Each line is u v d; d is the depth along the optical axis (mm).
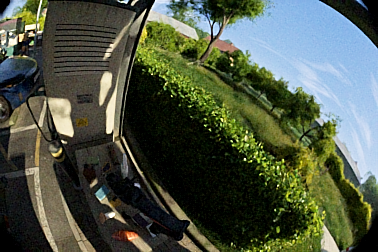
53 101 518
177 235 311
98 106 838
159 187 1533
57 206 665
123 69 1263
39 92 612
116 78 803
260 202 940
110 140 1186
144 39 9020
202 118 1410
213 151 1375
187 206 1447
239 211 1060
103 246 654
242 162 1108
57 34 302
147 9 897
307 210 661
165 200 1419
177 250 957
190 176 1777
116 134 1914
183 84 1774
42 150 965
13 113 702
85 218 799
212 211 1394
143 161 1749
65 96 576
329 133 5347
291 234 627
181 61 9018
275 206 842
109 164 795
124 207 618
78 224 689
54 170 940
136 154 1801
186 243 1071
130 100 2677
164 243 993
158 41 9961
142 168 1722
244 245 1033
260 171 988
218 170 1357
